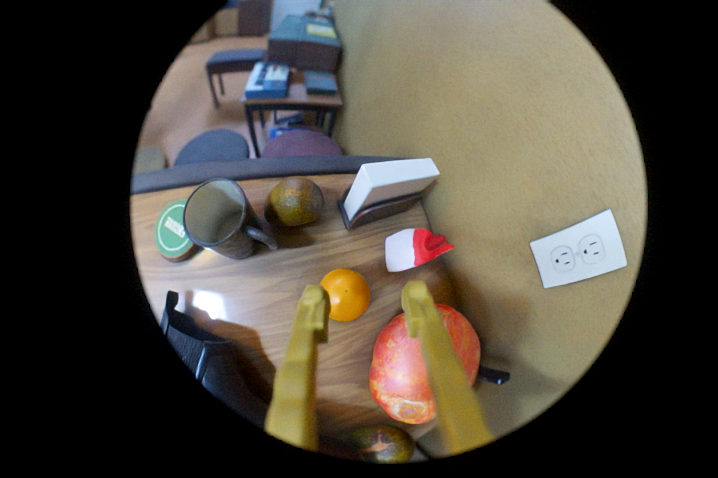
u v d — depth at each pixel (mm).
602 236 104
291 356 56
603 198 105
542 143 163
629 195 77
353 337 210
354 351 200
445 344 68
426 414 117
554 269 155
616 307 76
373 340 219
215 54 762
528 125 175
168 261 126
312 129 1154
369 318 234
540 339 159
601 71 71
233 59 829
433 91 312
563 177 146
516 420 136
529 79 155
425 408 119
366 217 264
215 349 92
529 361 164
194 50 1173
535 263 183
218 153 444
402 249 267
